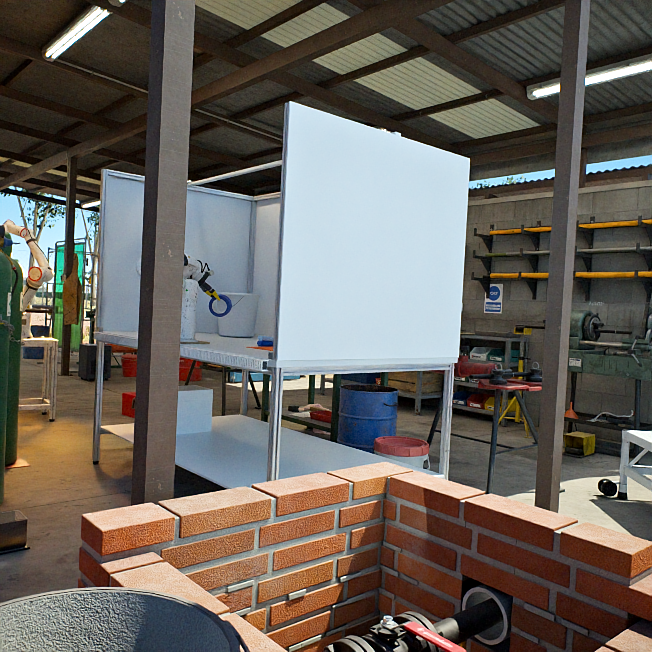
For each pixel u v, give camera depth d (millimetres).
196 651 726
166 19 1557
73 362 9696
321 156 2489
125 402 5512
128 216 3943
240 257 4495
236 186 9575
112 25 4846
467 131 6424
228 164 8010
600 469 4397
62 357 8038
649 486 3345
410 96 5643
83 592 777
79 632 764
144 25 4439
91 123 6866
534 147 6063
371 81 5414
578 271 5756
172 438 1631
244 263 4520
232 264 4455
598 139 5586
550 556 1446
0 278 2925
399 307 2830
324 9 4286
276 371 2424
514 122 6044
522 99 5052
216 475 2907
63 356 8016
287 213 2396
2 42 5074
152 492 1603
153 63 1600
